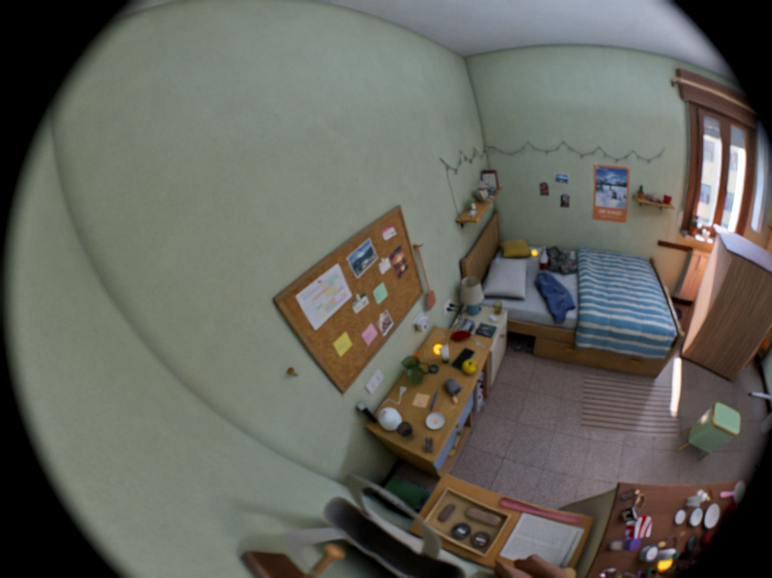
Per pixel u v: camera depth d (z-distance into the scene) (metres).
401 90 0.986
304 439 0.822
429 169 1.309
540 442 1.349
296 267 0.736
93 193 0.192
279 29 0.414
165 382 0.336
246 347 0.618
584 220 1.994
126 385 0.179
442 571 0.285
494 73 1.555
